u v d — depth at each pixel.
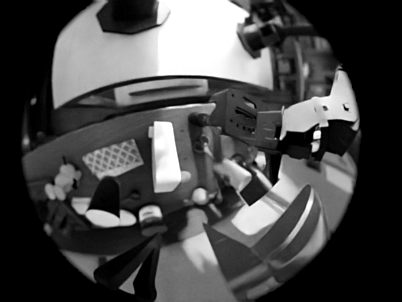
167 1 0.099
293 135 0.056
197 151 0.329
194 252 0.229
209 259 0.196
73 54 0.069
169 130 0.205
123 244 0.208
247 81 0.323
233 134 0.086
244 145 0.463
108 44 0.110
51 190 0.062
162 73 0.199
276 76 1.943
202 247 0.246
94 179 0.205
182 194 0.377
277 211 0.302
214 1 0.132
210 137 0.345
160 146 0.169
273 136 0.087
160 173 0.137
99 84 0.141
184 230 0.301
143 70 0.177
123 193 0.262
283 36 0.126
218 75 0.262
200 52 0.214
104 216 0.123
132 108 0.883
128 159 0.241
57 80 0.070
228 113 0.080
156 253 0.054
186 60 0.209
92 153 0.184
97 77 0.133
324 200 0.177
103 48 0.109
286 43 0.488
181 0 0.107
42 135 0.285
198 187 0.405
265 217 0.301
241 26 0.211
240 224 0.311
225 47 0.235
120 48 0.130
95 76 0.129
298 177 0.434
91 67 0.115
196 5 0.131
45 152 0.093
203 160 0.365
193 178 0.373
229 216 0.363
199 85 0.865
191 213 0.378
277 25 0.104
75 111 0.574
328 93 1.462
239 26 0.209
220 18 0.179
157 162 0.147
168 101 1.027
